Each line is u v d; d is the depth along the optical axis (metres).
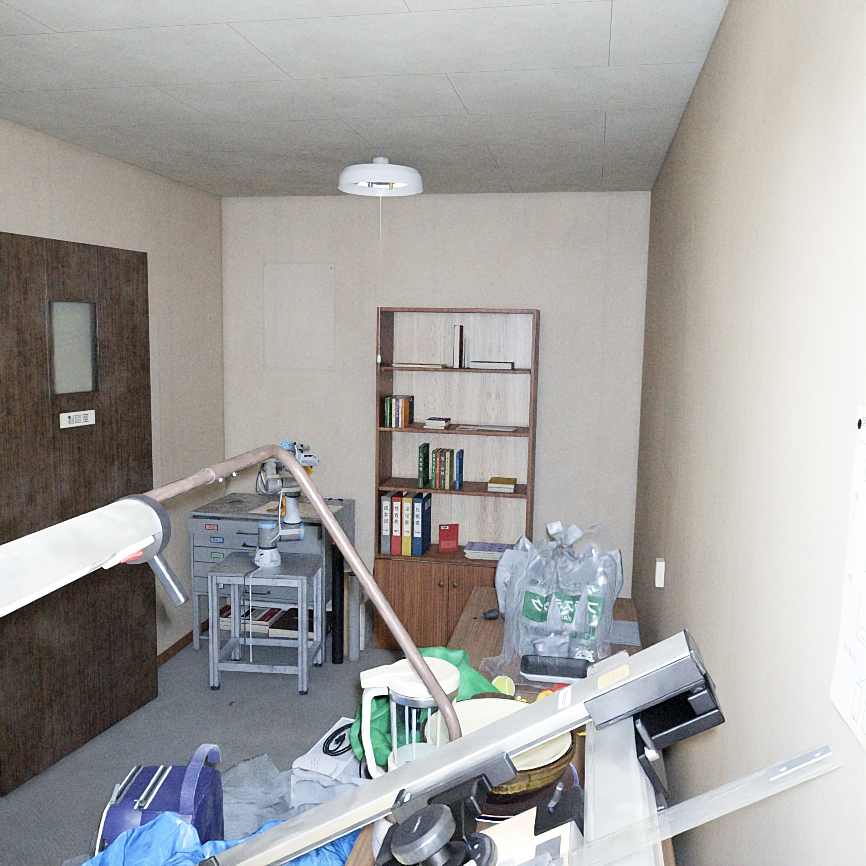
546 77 2.342
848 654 0.803
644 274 4.238
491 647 2.640
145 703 3.722
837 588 0.852
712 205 1.908
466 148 3.278
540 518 4.497
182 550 4.361
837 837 0.818
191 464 4.420
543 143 3.166
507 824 0.925
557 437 4.426
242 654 4.342
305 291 4.606
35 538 0.699
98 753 3.317
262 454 1.206
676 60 2.176
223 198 4.636
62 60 2.267
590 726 1.053
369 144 3.237
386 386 4.405
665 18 1.887
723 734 1.476
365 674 1.514
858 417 0.805
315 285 4.591
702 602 1.802
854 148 0.857
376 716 2.033
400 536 4.352
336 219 4.523
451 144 3.212
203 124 2.962
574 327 4.339
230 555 4.122
